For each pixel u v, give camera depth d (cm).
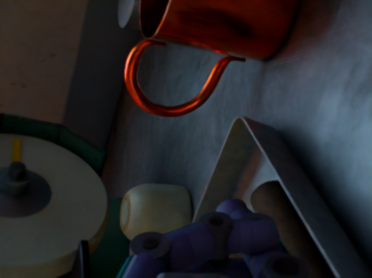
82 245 46.1
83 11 79.5
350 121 28.7
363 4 29.0
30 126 60.7
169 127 58.0
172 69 59.6
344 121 29.2
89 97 82.1
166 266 14.4
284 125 35.1
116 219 64.8
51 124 60.8
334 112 30.2
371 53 27.8
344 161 28.8
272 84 37.4
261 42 36.2
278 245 15.8
